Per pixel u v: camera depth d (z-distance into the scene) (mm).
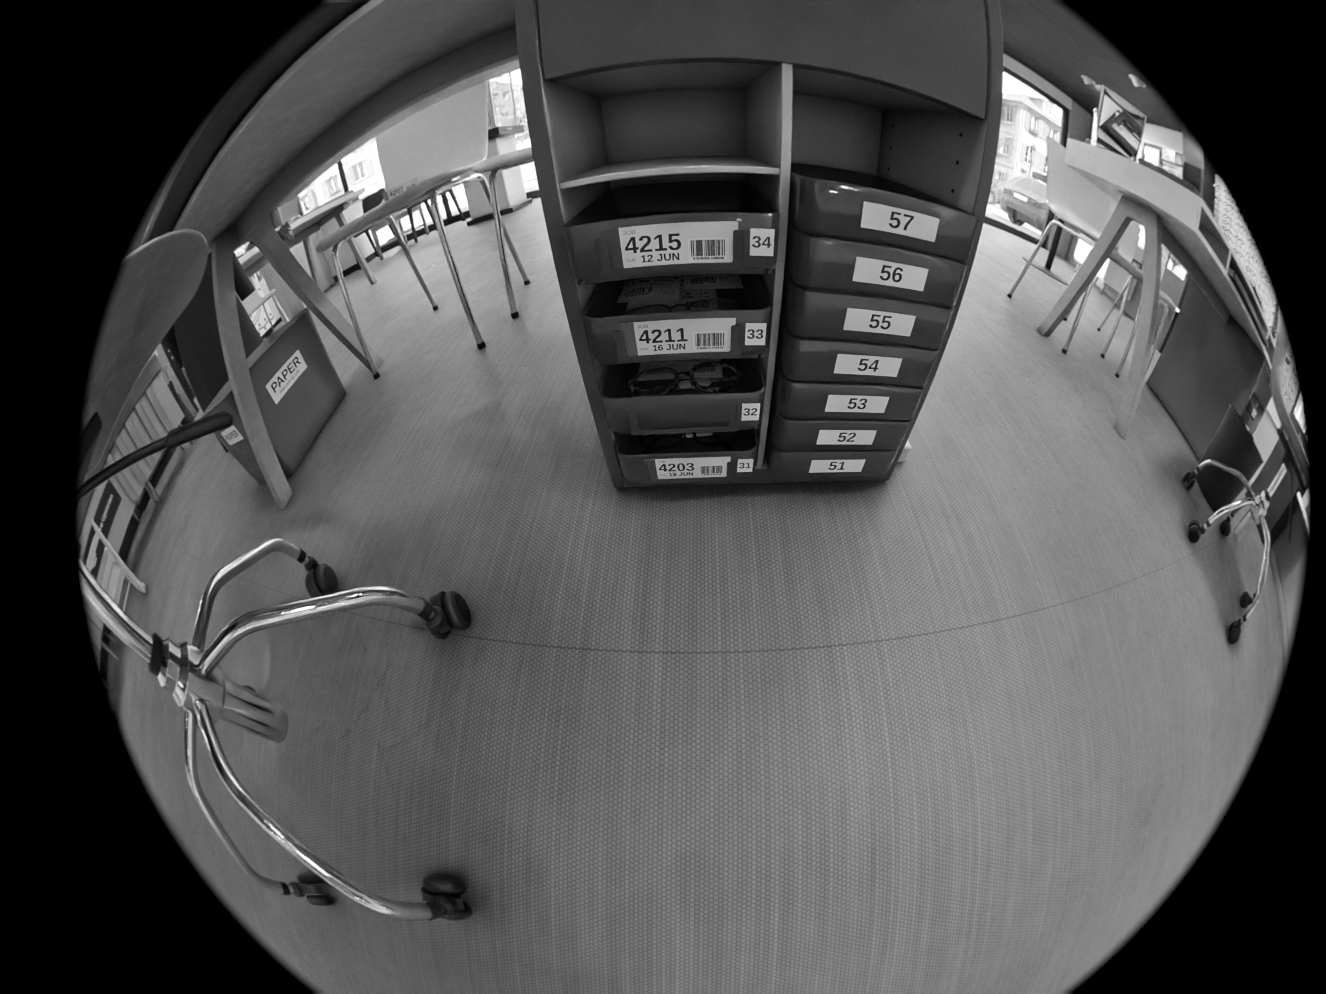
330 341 1189
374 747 294
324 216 1243
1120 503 454
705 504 502
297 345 563
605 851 257
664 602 422
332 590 409
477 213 2476
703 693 358
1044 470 515
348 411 737
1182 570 326
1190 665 206
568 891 225
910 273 253
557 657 384
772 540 464
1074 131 1197
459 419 649
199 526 527
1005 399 640
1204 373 401
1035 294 1204
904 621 388
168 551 454
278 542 319
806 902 213
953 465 528
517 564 456
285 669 331
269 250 341
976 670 338
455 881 195
